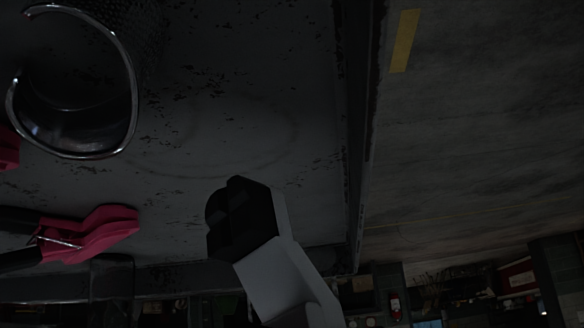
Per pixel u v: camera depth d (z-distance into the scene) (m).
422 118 1.901
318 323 0.087
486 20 1.283
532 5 1.223
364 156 0.109
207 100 0.128
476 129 2.075
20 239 0.259
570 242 6.220
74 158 0.110
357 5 0.072
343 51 0.110
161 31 0.094
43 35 0.092
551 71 1.606
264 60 0.113
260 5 0.093
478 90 1.706
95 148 0.108
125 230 0.206
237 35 0.102
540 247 6.231
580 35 1.385
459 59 1.482
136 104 0.087
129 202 0.208
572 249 6.167
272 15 0.097
